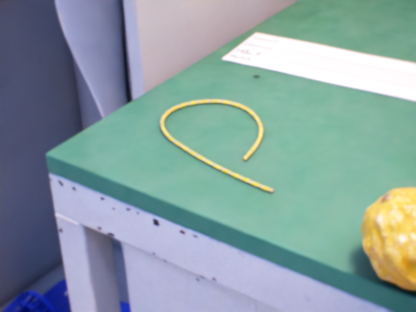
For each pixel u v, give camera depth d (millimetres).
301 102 1041
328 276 807
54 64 1834
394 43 1153
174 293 959
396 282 755
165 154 965
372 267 795
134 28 1096
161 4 1113
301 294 837
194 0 1160
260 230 847
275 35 1191
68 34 1532
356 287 793
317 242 828
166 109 1044
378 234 748
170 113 1036
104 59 1576
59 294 1891
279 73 1102
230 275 884
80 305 1064
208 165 943
